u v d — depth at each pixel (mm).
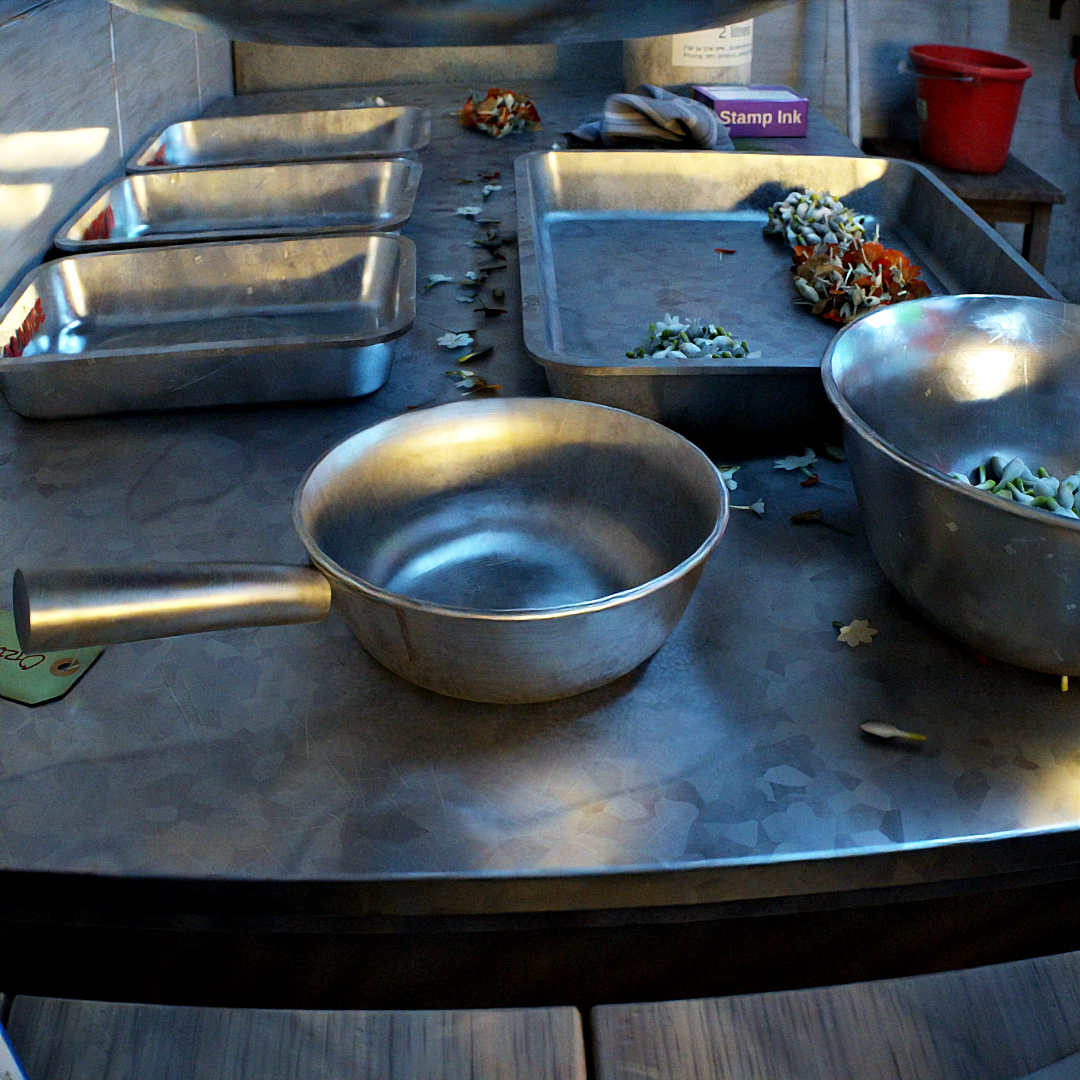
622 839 367
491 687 396
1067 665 400
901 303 497
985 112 2118
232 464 564
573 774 392
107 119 874
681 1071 273
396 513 483
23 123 695
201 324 705
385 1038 282
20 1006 283
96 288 705
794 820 372
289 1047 279
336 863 358
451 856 361
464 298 731
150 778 387
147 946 396
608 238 822
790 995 291
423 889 357
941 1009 284
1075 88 2321
